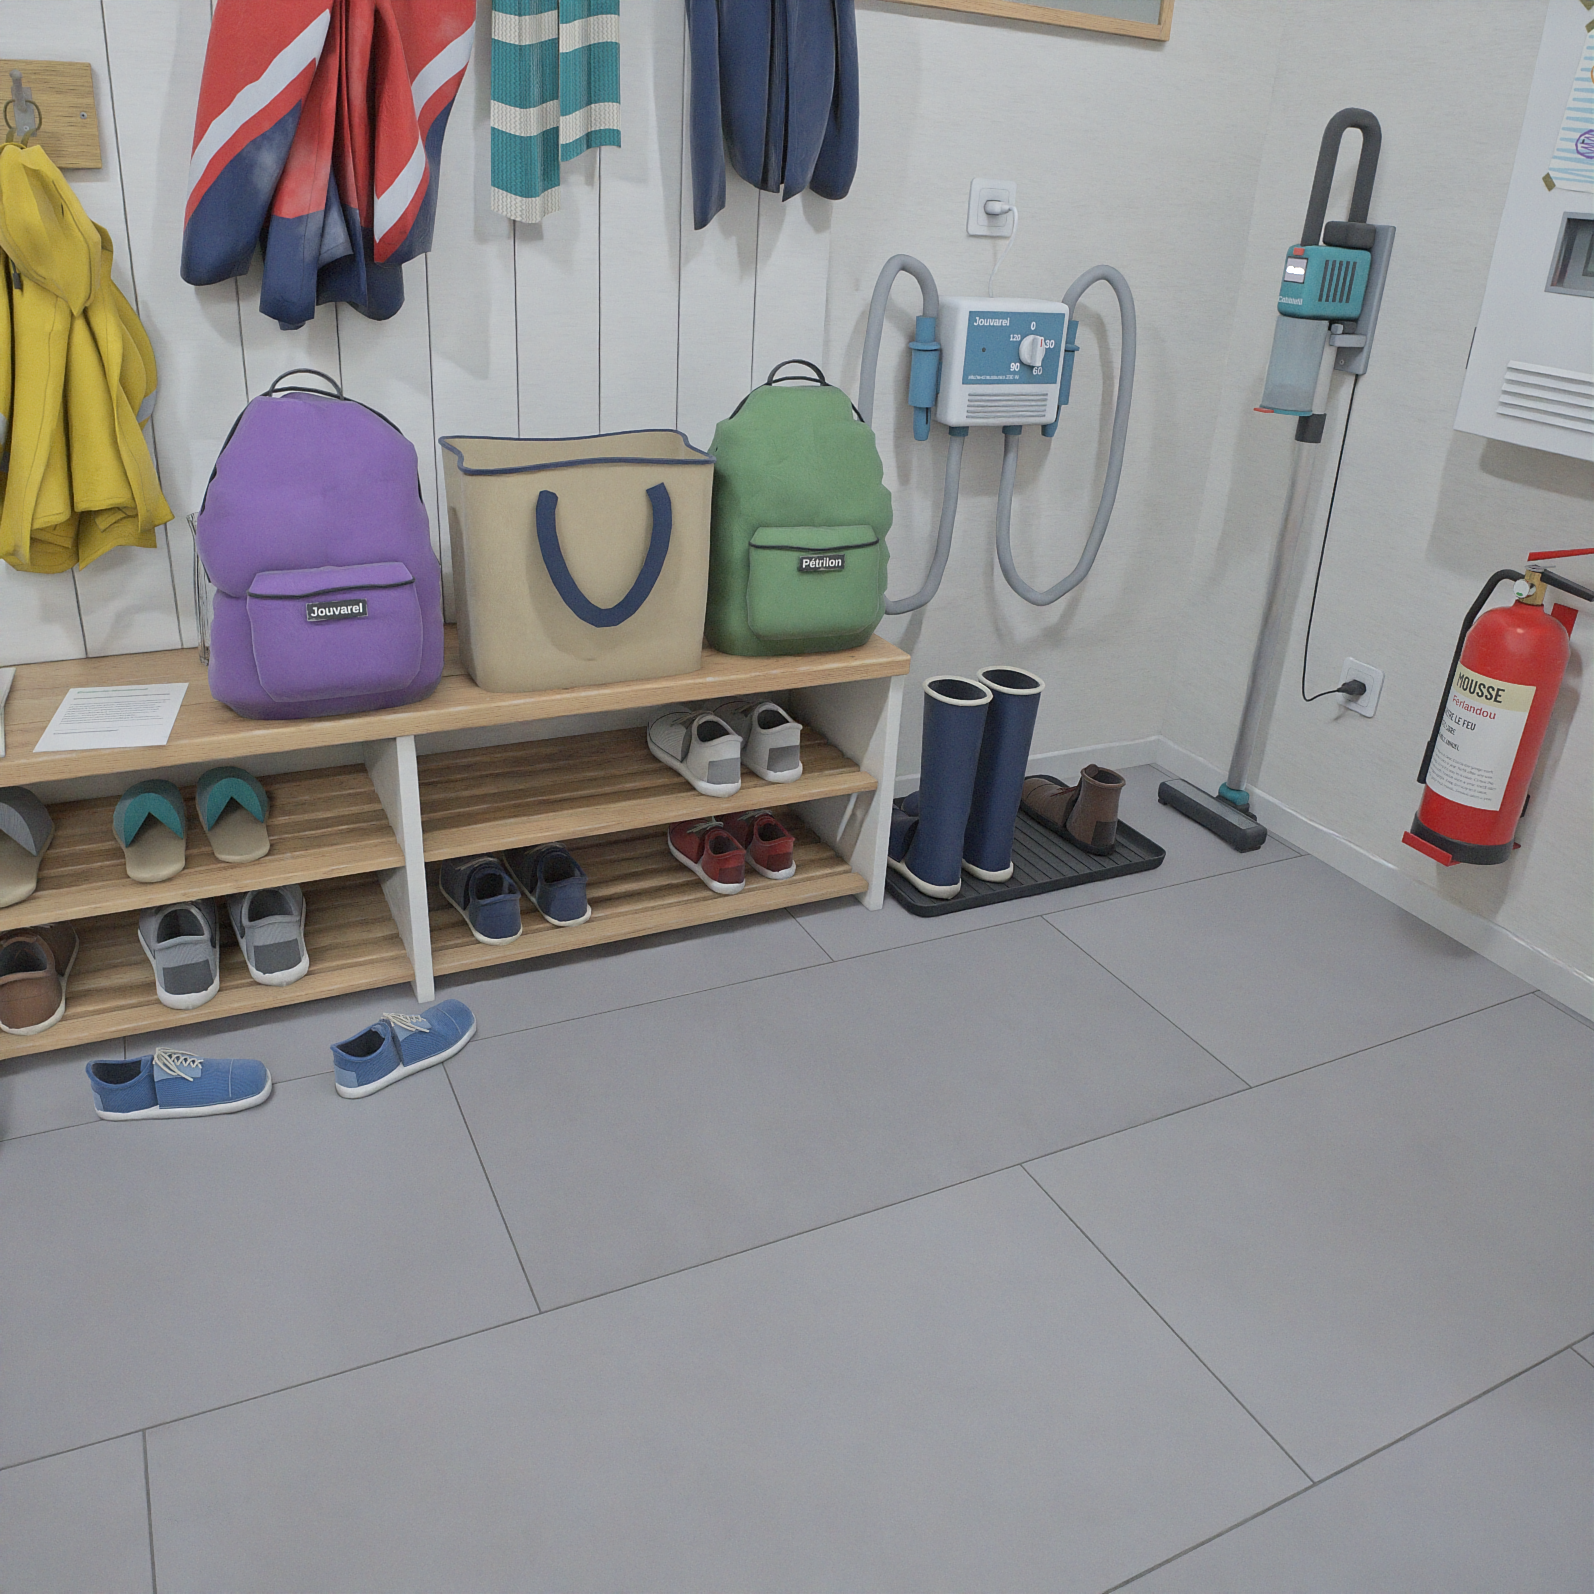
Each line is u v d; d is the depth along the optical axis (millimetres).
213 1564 1067
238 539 1488
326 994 1776
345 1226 1438
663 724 2074
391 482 1548
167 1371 1243
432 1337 1306
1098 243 2215
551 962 1953
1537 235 1724
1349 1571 1115
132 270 1610
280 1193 1478
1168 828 2489
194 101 1553
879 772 2045
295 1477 1149
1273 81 2236
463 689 1725
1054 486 2383
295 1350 1278
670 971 1949
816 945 2038
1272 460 2380
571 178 1787
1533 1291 1431
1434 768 1974
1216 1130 1672
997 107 2033
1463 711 1903
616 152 1799
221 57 1482
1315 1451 1230
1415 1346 1354
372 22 1489
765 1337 1331
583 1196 1505
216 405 1706
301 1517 1114
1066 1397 1279
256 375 1713
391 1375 1259
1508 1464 1220
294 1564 1073
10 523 1578
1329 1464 1217
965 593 2393
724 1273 1409
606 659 1761
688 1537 1122
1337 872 2357
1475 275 1952
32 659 1730
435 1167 1534
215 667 1562
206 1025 1759
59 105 1479
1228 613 2539
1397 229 2063
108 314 1522
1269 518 2407
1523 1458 1226
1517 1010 1963
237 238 1560
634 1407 1244
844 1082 1727
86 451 1565
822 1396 1268
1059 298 2226
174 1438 1176
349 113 1530
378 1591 1057
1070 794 2393
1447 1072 1809
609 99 1718
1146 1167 1601
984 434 2271
